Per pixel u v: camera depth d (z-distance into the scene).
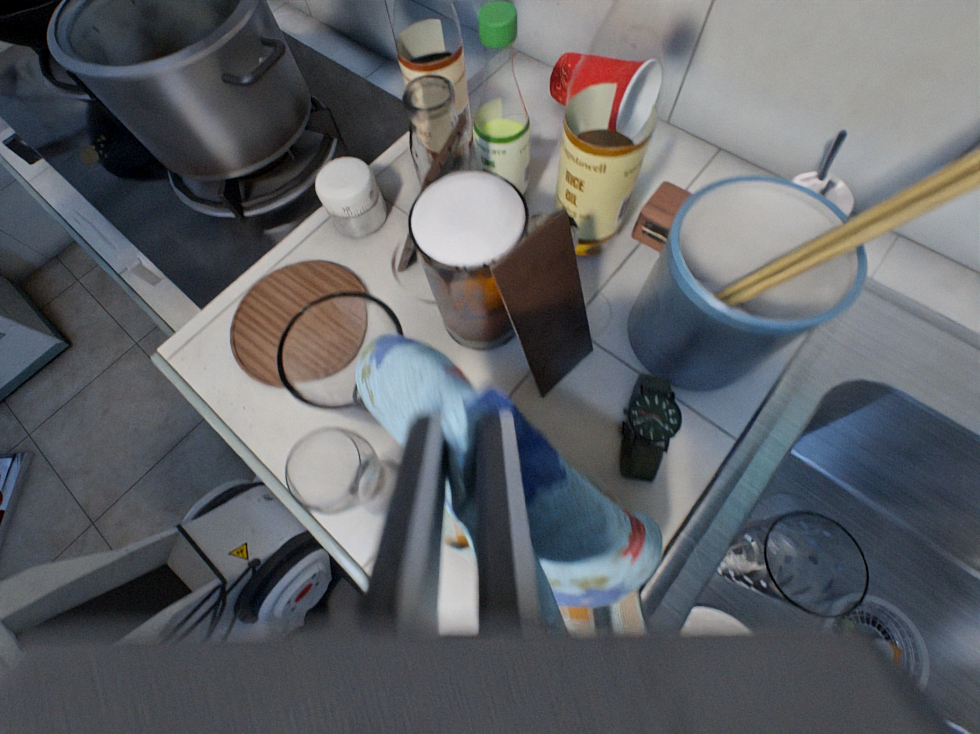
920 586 0.467
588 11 0.472
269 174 0.557
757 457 0.362
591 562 0.203
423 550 0.067
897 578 0.471
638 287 0.432
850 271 0.280
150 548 0.496
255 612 0.559
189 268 0.514
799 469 0.518
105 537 1.186
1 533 1.195
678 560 0.337
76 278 1.522
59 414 1.333
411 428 0.101
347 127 0.582
